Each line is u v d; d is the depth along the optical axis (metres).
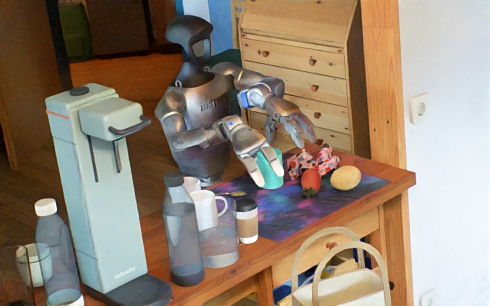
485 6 2.883
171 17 7.407
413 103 2.695
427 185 2.860
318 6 4.760
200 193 2.484
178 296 2.172
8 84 5.390
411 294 2.908
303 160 2.685
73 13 7.531
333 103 4.795
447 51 2.794
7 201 5.067
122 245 2.162
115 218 2.133
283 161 2.872
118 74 7.187
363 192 2.594
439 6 2.723
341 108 4.764
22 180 5.332
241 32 5.161
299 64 4.888
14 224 4.771
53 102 2.036
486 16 2.897
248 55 5.170
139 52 7.742
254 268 2.304
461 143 2.941
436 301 2.984
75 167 2.056
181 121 2.633
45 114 5.879
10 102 5.406
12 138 5.414
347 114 4.746
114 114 1.942
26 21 5.657
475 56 2.899
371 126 2.768
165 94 2.693
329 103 4.824
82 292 2.242
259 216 2.523
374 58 2.672
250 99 2.672
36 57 5.779
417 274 2.917
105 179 2.093
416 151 2.786
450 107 2.861
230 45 5.925
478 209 3.085
